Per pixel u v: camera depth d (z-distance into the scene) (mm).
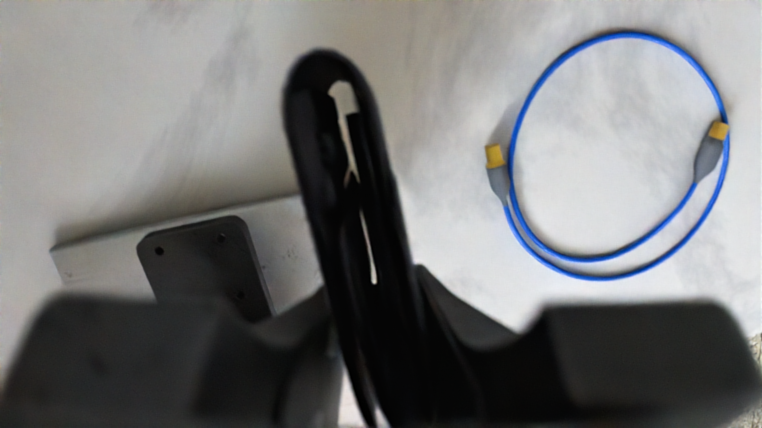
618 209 303
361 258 117
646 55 267
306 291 303
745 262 324
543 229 306
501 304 326
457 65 266
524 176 292
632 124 282
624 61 268
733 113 281
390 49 261
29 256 298
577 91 274
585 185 296
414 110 274
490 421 61
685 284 328
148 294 300
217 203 290
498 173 279
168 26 251
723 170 292
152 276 284
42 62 254
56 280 306
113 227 293
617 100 276
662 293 330
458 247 308
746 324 346
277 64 262
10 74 255
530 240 309
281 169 284
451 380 85
